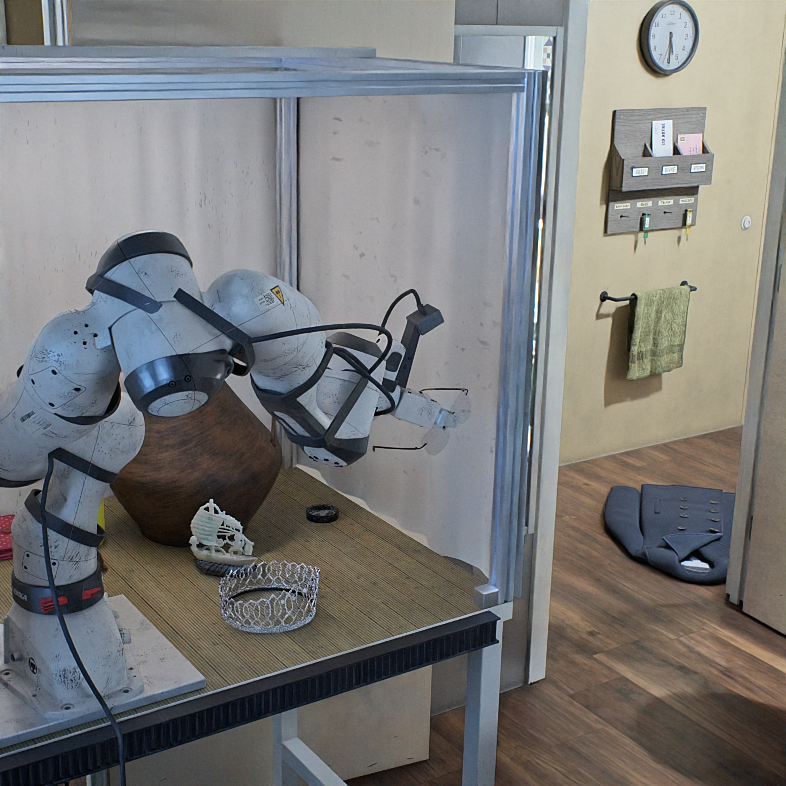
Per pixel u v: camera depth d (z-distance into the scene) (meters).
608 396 5.048
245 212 2.383
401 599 1.984
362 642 1.847
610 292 4.905
